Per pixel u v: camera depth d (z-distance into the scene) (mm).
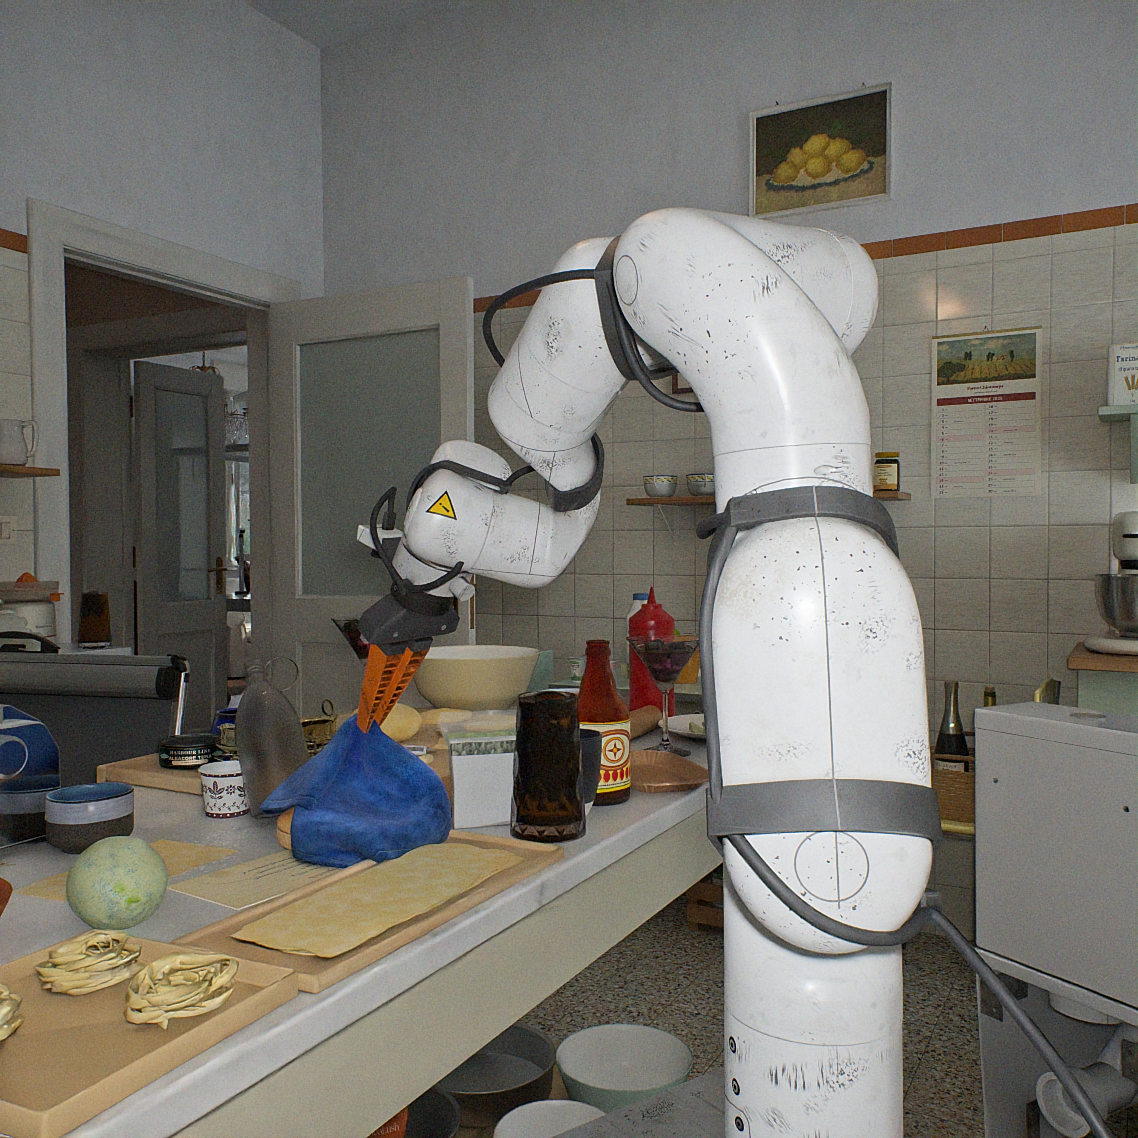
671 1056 1741
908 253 3118
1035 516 2971
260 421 4020
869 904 464
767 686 470
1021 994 2027
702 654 481
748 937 565
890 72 3138
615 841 1132
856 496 486
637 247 572
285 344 3882
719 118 3393
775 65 3303
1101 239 2883
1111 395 2764
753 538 489
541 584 903
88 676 1748
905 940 468
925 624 3118
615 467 3594
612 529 3604
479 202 3835
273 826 1180
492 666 1826
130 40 3406
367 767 1100
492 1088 1778
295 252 4053
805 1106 539
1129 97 2848
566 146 3660
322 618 3825
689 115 3442
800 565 468
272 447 3924
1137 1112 2173
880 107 3149
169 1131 617
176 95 3563
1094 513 2902
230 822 1199
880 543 479
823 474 540
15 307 3062
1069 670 2939
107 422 4999
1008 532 3005
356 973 775
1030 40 2959
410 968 816
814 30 3243
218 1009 712
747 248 542
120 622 5067
